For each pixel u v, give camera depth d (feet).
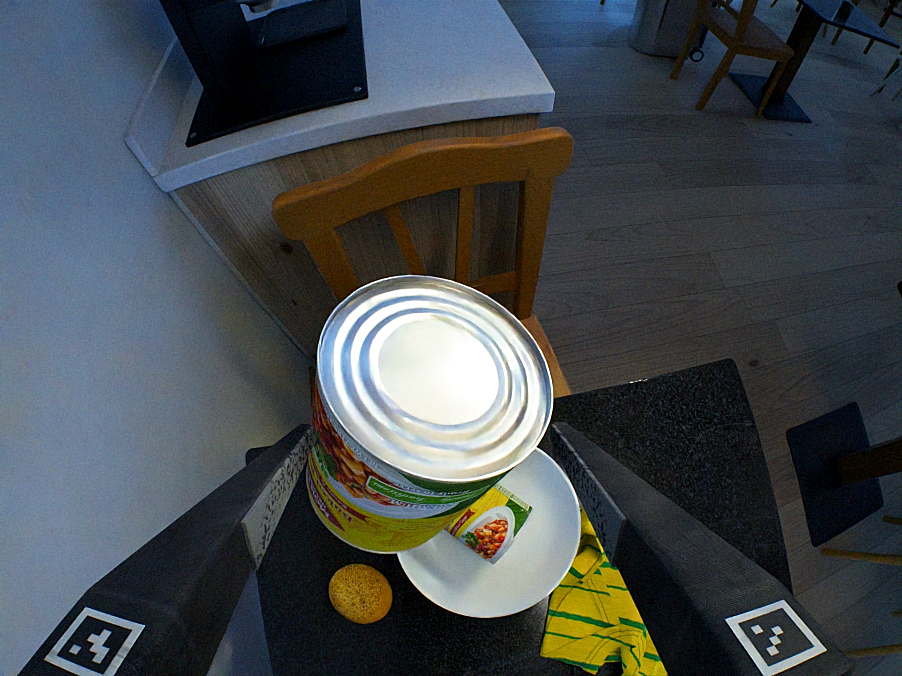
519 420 0.446
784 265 4.774
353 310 0.468
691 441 1.703
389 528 0.507
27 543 0.840
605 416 1.776
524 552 1.557
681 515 0.263
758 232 4.989
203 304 2.366
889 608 2.913
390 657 1.444
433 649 1.452
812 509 3.546
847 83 6.712
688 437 1.711
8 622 0.658
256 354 3.069
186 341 2.116
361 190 1.868
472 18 2.223
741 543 1.506
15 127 0.930
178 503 1.736
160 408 1.772
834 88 6.557
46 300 1.129
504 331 0.518
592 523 0.327
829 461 3.705
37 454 0.985
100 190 1.459
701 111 5.977
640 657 1.299
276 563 1.607
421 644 1.463
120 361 1.532
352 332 0.451
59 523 1.001
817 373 4.181
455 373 0.460
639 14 6.057
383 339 0.459
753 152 5.598
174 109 1.999
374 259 3.022
